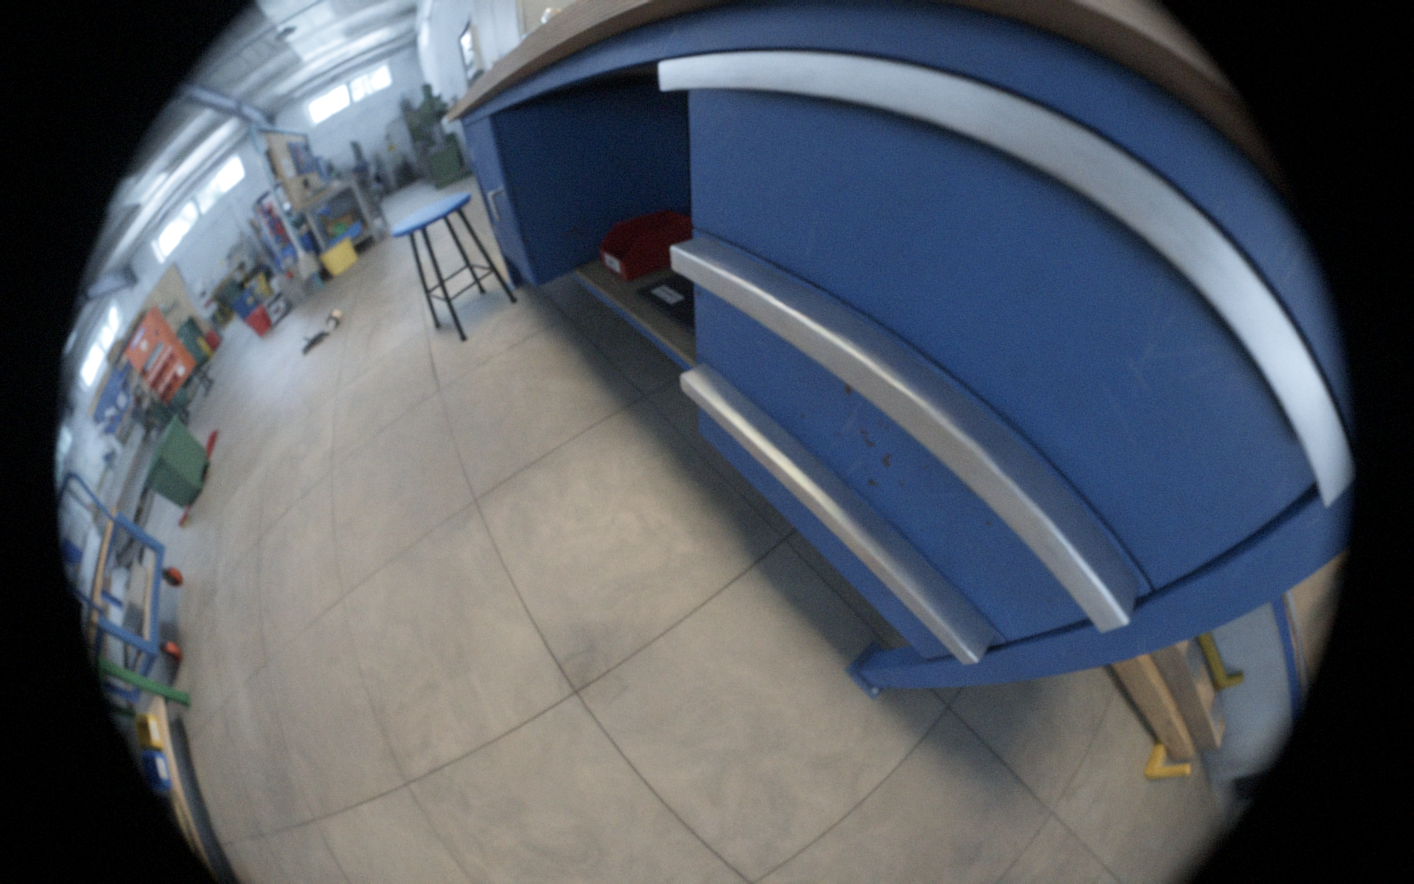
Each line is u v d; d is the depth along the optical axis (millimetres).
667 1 100
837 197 172
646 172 889
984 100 61
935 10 50
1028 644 205
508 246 1004
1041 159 61
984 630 245
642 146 811
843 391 270
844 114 130
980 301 143
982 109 64
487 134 572
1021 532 154
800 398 318
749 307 251
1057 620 175
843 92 99
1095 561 120
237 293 3320
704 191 251
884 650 577
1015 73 52
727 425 388
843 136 141
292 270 1591
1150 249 53
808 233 207
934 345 183
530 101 767
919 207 139
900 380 188
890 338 207
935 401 179
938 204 129
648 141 808
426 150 3810
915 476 251
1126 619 99
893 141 123
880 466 279
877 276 188
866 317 215
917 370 193
